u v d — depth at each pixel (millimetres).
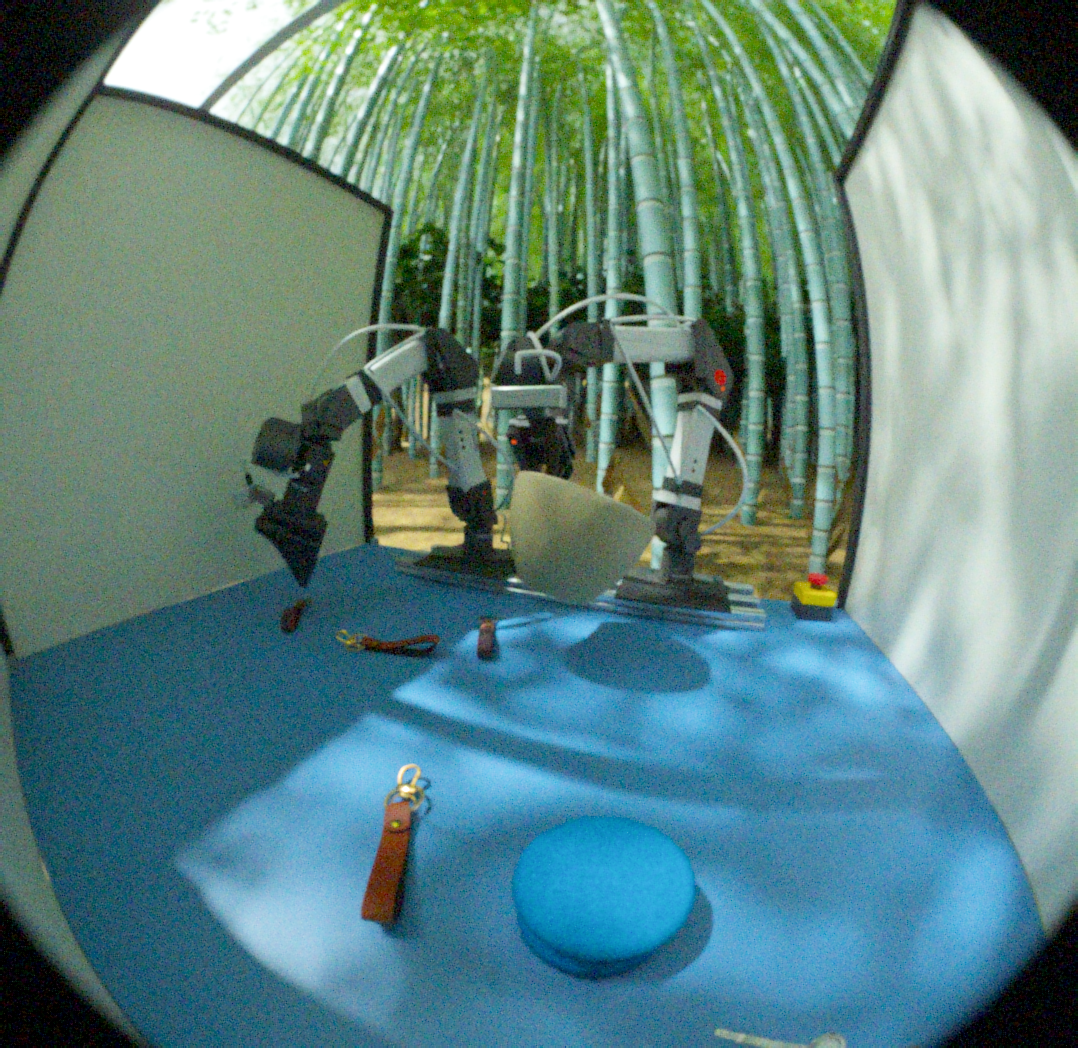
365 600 657
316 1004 77
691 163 1782
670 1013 92
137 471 436
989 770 163
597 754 331
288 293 661
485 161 3959
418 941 141
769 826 224
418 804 247
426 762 307
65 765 134
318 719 339
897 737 285
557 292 3757
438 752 322
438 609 647
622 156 4881
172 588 521
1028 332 145
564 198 6121
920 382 397
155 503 479
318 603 622
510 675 464
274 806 219
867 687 392
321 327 776
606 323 528
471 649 522
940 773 210
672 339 580
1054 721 98
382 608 631
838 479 2635
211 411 564
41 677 206
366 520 1030
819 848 189
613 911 135
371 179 2889
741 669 475
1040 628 151
